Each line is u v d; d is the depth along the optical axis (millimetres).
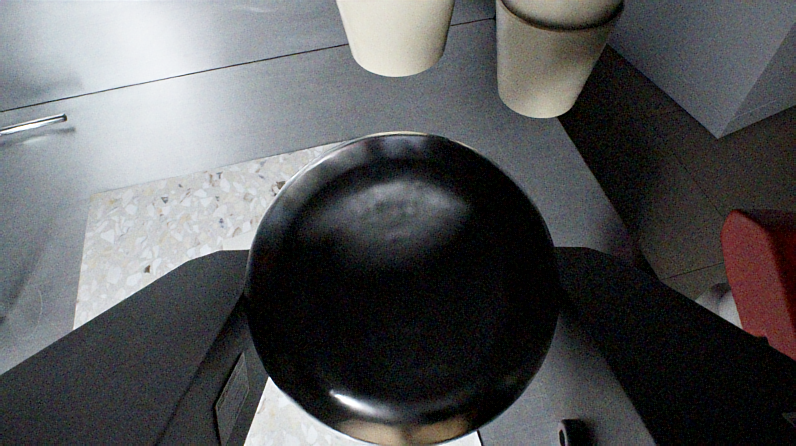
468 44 627
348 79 594
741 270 193
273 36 599
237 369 84
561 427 81
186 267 98
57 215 489
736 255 197
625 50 1982
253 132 547
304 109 566
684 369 68
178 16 550
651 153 1704
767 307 176
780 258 173
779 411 60
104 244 464
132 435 58
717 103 1686
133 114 571
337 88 585
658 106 1837
